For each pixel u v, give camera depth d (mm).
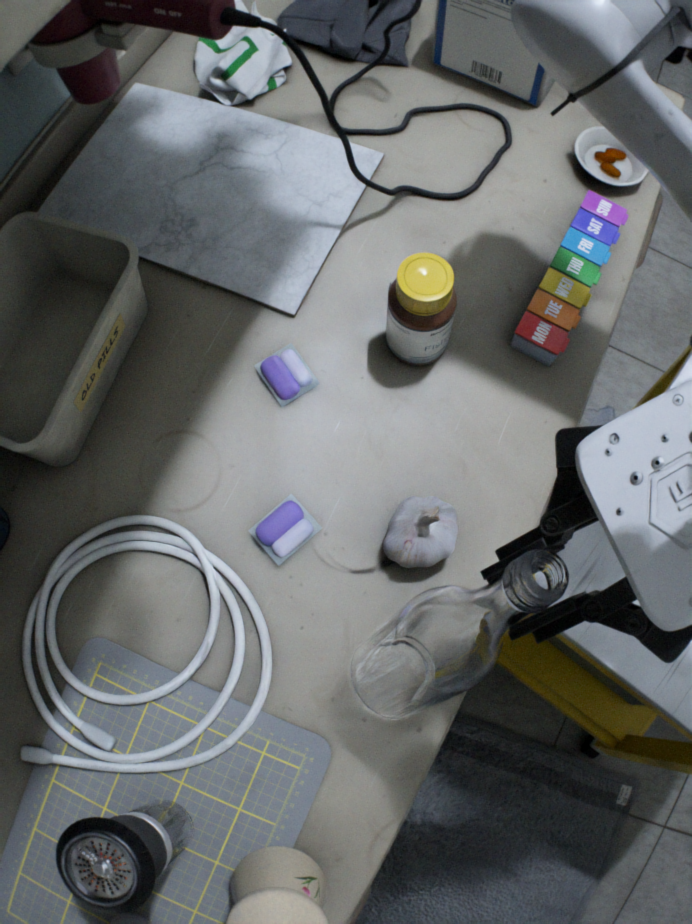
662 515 321
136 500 625
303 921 411
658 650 338
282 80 749
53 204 706
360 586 603
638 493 327
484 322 669
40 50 516
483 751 1377
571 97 435
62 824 544
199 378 655
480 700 1413
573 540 780
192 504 623
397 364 657
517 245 692
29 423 641
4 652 587
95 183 711
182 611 598
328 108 553
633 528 328
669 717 735
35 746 565
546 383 652
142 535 608
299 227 691
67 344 663
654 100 387
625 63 375
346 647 590
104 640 589
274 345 664
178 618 597
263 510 622
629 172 715
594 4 364
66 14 482
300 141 721
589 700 1199
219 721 570
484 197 708
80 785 554
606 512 336
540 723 1398
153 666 583
